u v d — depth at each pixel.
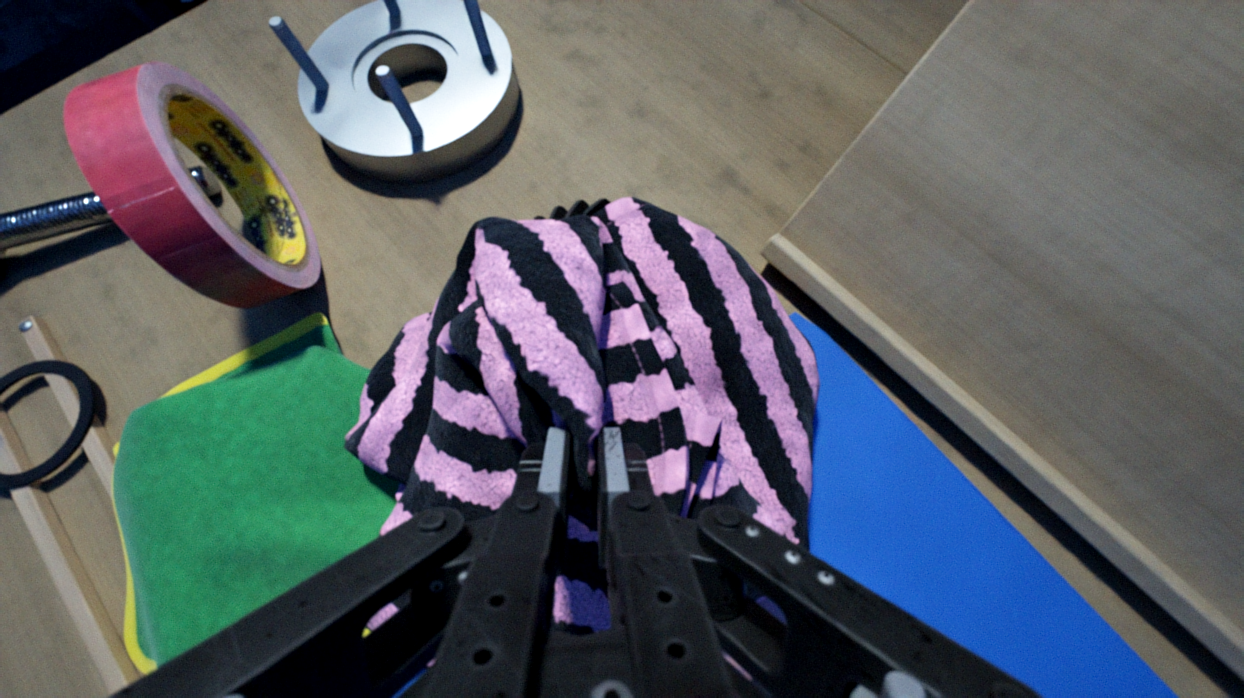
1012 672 0.196
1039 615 0.203
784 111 0.298
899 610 0.074
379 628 0.089
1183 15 0.138
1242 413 0.165
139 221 0.167
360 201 0.275
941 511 0.217
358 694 0.074
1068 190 0.170
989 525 0.215
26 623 0.205
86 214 0.249
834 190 0.223
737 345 0.193
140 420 0.201
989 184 0.184
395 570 0.078
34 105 0.298
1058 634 0.201
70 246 0.265
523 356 0.133
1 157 0.285
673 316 0.189
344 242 0.266
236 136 0.232
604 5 0.327
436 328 0.187
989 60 0.170
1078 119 0.161
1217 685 0.199
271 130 0.291
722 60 0.311
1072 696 0.194
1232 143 0.142
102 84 0.169
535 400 0.146
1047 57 0.160
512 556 0.077
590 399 0.135
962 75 0.176
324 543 0.194
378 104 0.270
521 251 0.148
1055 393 0.199
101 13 1.403
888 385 0.241
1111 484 0.199
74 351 0.245
